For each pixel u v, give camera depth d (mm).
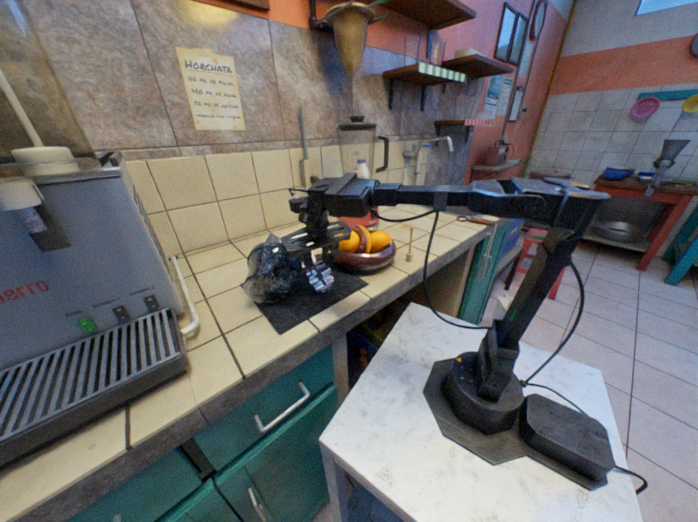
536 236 1850
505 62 1787
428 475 382
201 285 614
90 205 346
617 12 2133
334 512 610
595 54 2316
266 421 475
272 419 486
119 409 336
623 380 1258
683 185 1926
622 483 362
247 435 452
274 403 473
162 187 691
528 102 2394
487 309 1793
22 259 319
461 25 1330
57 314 361
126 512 337
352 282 602
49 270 340
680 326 1579
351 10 736
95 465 277
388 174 1329
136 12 555
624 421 1081
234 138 785
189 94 667
